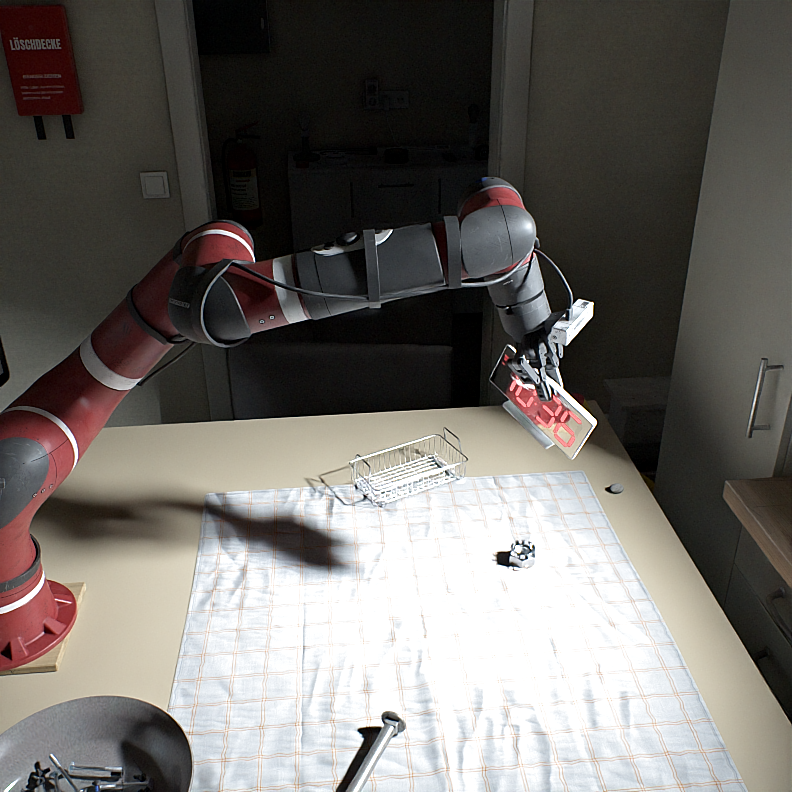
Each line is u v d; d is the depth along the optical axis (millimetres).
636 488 1781
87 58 2476
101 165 2619
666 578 1536
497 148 2727
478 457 1892
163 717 1193
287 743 1236
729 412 1821
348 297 1097
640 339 3093
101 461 1898
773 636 1574
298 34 4118
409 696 1308
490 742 1233
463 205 1213
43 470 1254
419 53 4213
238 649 1398
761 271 1655
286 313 1116
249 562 1588
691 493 2037
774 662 1576
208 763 1209
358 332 3149
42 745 1188
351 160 4157
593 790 1163
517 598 1494
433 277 1101
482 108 4368
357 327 3140
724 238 1797
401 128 4374
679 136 2758
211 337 1135
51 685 1339
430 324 3203
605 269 2950
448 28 4173
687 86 2686
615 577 1539
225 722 1270
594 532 1653
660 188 2833
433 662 1361
